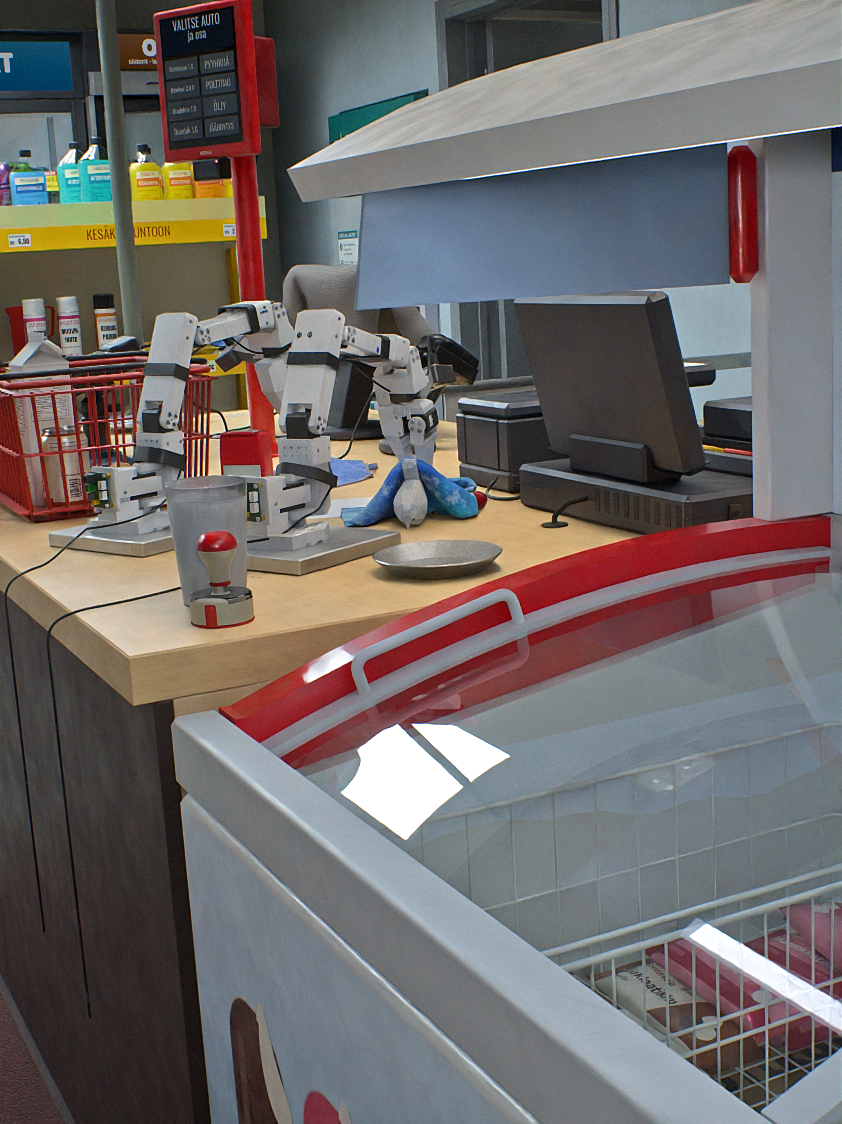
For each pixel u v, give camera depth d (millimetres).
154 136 6724
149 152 4518
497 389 3708
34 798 1889
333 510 1962
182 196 4445
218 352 4665
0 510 2123
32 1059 2410
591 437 1775
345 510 1943
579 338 1718
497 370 5701
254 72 2348
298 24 6581
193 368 2035
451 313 5645
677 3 4196
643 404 1653
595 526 1753
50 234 4239
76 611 1451
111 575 1623
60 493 2023
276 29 6811
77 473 2026
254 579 1562
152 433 1809
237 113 2355
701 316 4303
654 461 1678
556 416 1835
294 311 2796
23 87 5838
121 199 3245
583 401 1764
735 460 1720
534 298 1782
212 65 2362
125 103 6028
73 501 2028
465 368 2482
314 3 6398
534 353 1823
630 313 1607
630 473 1706
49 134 6491
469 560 1579
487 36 5447
